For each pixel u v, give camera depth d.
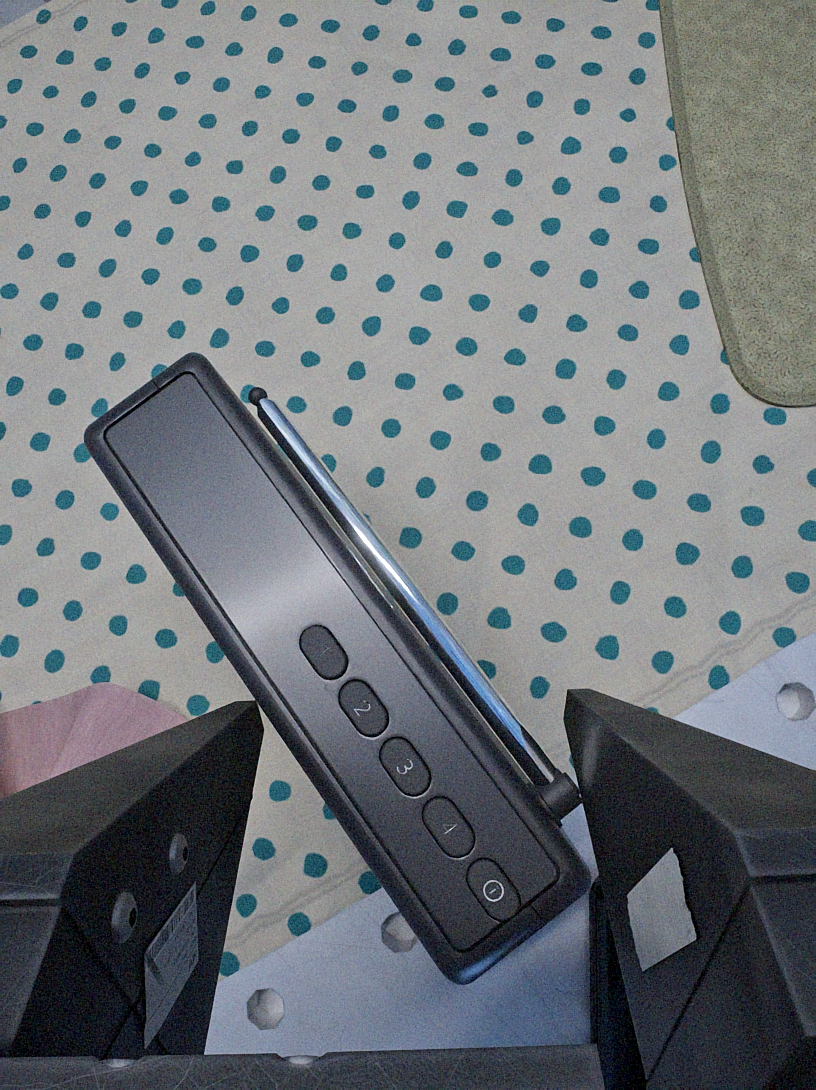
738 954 0.078
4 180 0.302
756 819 0.081
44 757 0.251
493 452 0.261
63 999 0.076
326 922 0.235
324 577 0.161
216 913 0.129
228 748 0.142
